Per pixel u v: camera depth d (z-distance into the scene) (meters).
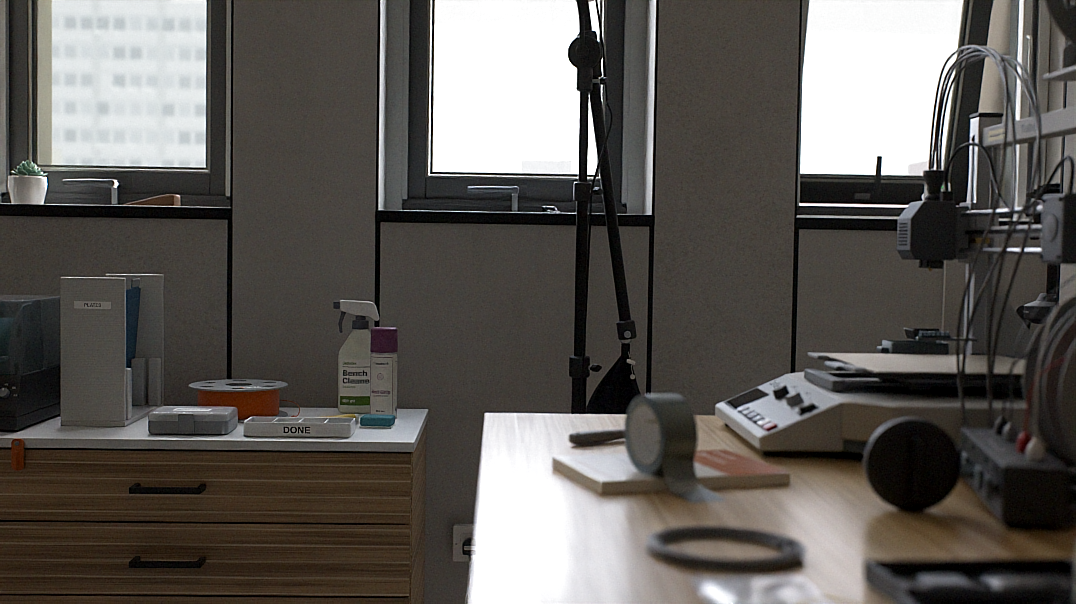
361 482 2.264
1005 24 3.278
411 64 3.057
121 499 2.251
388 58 3.028
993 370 1.388
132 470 2.249
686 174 2.874
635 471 1.264
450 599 2.901
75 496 2.248
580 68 2.593
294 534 2.264
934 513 1.143
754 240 2.886
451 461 2.887
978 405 1.392
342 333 2.865
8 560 2.249
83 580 2.255
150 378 2.615
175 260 2.845
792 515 1.124
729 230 2.884
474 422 2.884
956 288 2.907
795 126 2.878
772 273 2.891
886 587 0.855
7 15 3.008
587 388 2.889
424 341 2.872
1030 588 0.831
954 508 1.166
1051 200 1.374
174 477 2.252
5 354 2.369
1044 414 1.196
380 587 2.274
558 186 3.082
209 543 2.260
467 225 2.863
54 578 2.254
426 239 2.862
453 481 2.889
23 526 2.248
